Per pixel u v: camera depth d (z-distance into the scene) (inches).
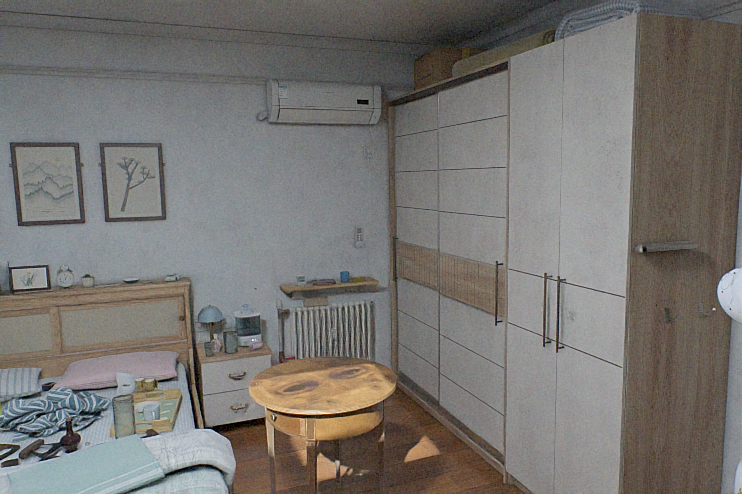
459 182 133.36
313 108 154.06
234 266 158.37
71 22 136.64
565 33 102.52
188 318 147.46
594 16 96.39
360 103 158.74
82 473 79.32
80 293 136.76
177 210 151.12
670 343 91.54
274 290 163.40
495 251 120.90
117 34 141.29
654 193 86.70
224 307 158.57
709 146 90.00
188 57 148.01
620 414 89.45
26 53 134.57
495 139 118.30
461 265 134.90
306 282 166.75
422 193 154.78
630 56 83.24
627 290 86.91
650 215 86.88
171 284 144.39
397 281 174.93
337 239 168.90
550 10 133.69
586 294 94.94
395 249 174.55
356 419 97.61
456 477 124.97
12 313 132.54
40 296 133.63
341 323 166.70
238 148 155.29
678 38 85.11
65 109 138.84
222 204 155.32
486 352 126.81
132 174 145.64
